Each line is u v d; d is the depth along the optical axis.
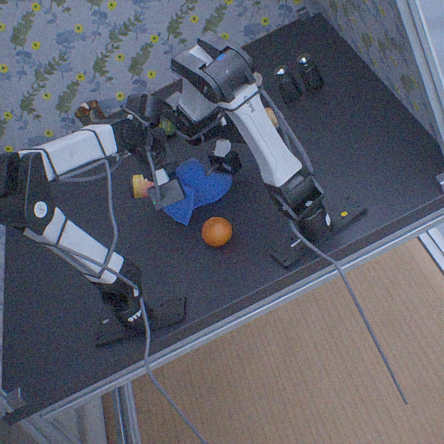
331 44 2.098
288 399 2.220
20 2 2.054
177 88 2.254
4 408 1.497
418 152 1.620
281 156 1.443
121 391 2.159
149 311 1.538
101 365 1.510
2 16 2.061
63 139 1.374
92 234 1.863
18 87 2.176
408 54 1.486
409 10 1.278
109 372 1.516
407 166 1.601
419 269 2.396
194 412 2.316
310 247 1.487
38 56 2.145
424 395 2.056
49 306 1.717
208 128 1.601
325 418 2.123
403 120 1.722
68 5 2.093
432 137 1.639
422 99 1.561
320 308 2.435
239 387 2.323
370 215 1.534
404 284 2.375
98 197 1.977
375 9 1.564
